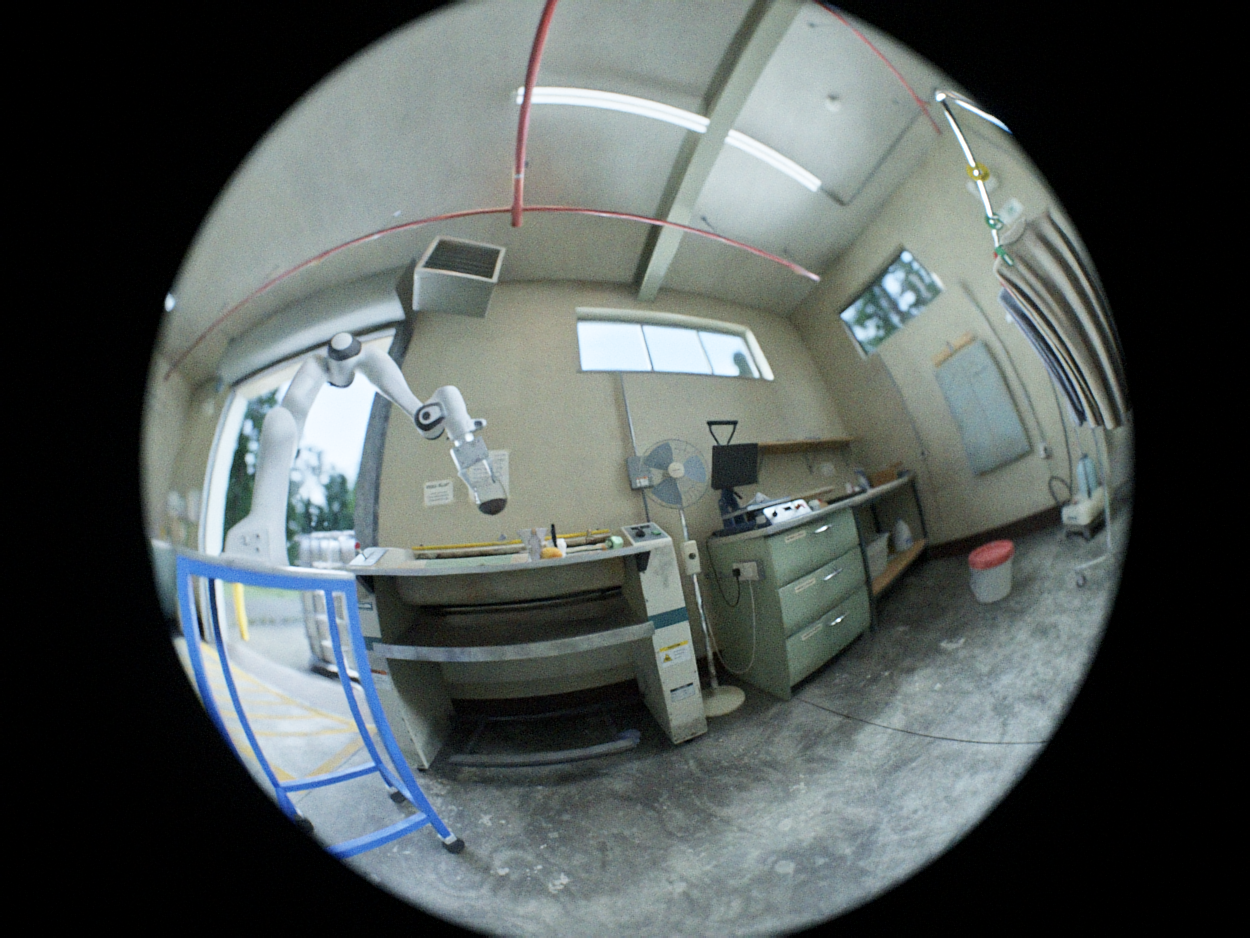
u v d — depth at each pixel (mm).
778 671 946
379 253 1188
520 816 332
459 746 664
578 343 1930
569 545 1245
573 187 1339
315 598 1001
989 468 981
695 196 1327
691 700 816
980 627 452
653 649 874
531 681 1112
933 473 1555
